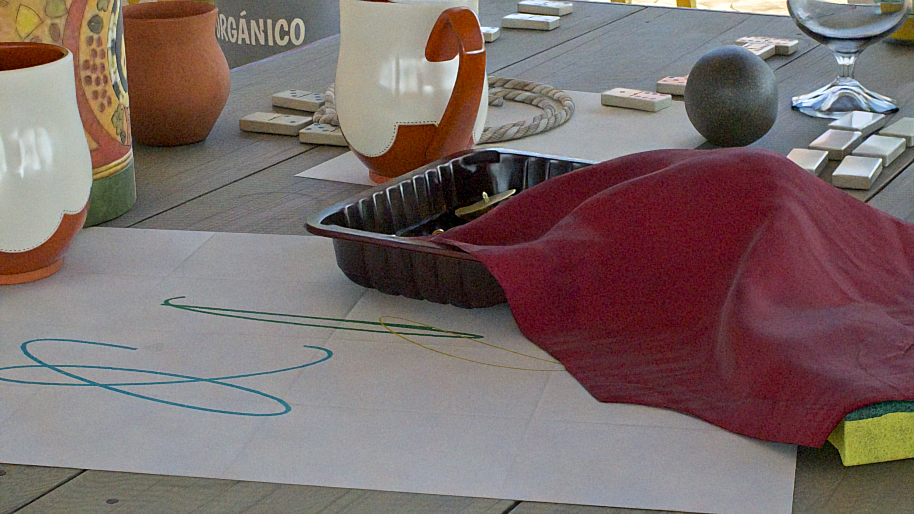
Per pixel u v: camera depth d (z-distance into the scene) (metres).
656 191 0.936
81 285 1.003
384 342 0.910
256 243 1.070
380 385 0.856
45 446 0.796
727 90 1.199
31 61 1.032
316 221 0.974
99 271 1.026
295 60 1.564
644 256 0.926
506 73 1.498
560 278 0.914
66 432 0.810
